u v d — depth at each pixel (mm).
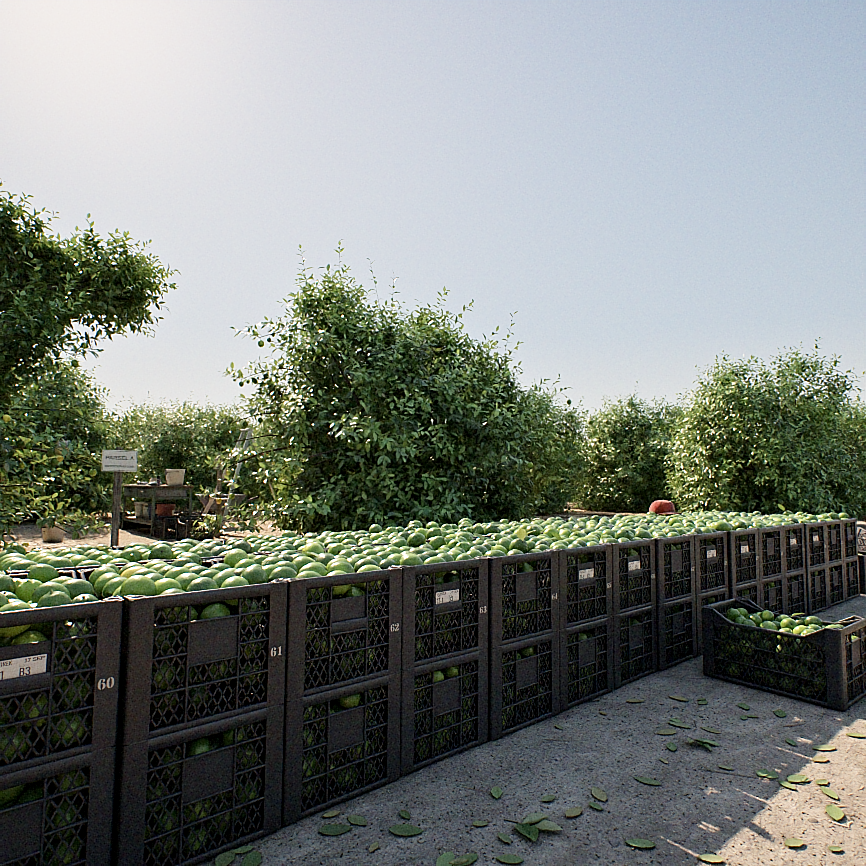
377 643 1637
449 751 1792
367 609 1613
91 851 1159
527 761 1773
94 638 1259
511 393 8151
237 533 9421
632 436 17684
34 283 6711
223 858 1301
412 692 1709
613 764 1758
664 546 2722
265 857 1313
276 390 8271
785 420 11436
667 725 2049
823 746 1884
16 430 5703
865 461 12016
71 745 1188
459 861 1297
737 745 1893
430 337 8056
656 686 2440
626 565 2516
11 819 1082
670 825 1447
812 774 1707
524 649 2071
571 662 2208
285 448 7350
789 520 3924
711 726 2042
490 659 1925
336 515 6833
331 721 1527
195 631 1306
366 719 1600
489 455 6712
